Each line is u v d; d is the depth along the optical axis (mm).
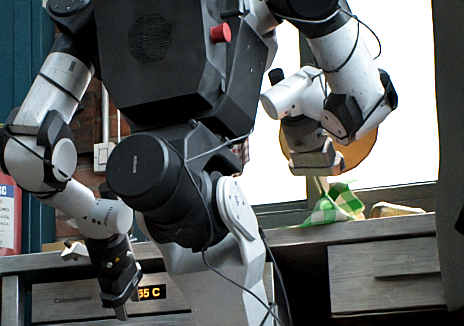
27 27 3428
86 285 2744
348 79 2177
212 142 2060
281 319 2657
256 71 2151
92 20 2234
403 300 2498
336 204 2665
